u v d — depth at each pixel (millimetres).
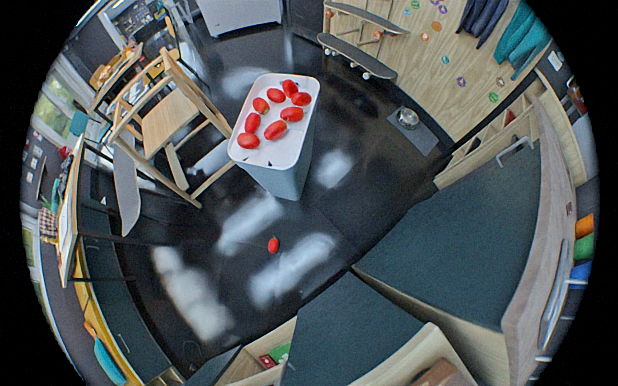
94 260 570
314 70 1292
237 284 887
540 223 84
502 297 100
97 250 647
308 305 750
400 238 634
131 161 614
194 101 498
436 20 476
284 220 978
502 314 82
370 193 1011
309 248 939
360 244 939
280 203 1003
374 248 803
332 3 778
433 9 424
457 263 241
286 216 984
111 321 432
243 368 555
